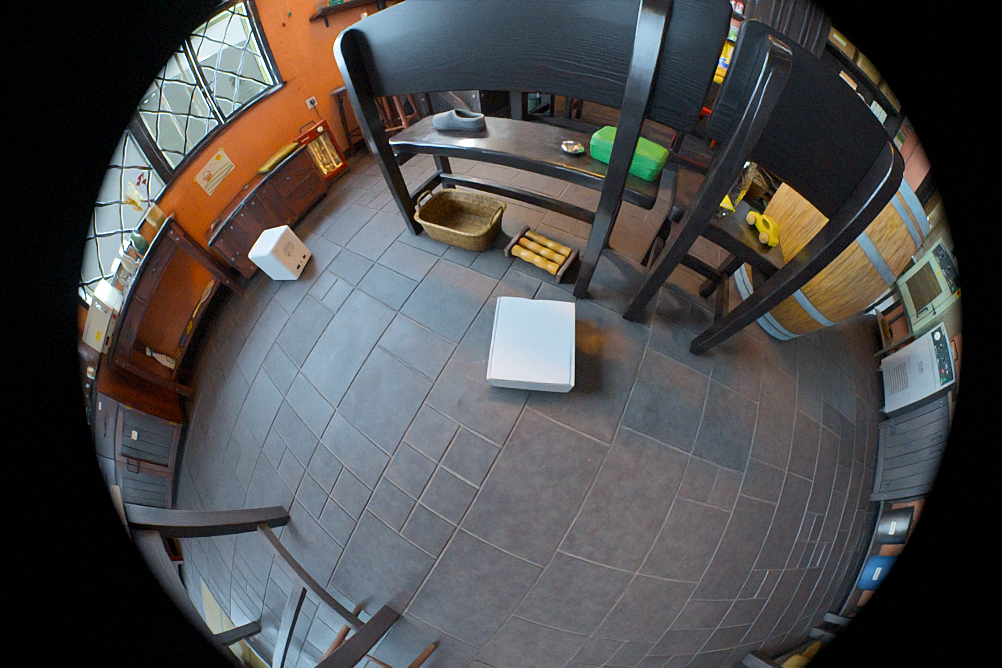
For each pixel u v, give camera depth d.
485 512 0.628
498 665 0.344
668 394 0.759
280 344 0.873
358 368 0.822
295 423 0.724
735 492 0.583
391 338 0.870
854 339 0.774
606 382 0.788
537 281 0.955
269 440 0.682
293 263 0.962
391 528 0.593
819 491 0.472
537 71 0.349
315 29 0.508
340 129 1.358
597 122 1.675
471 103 1.353
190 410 0.676
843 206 0.179
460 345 0.854
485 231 0.903
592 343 0.845
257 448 0.659
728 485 0.599
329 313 0.927
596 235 0.624
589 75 0.319
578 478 0.666
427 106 1.469
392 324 0.894
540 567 0.547
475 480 0.671
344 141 1.465
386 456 0.695
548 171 0.606
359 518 0.598
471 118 0.649
